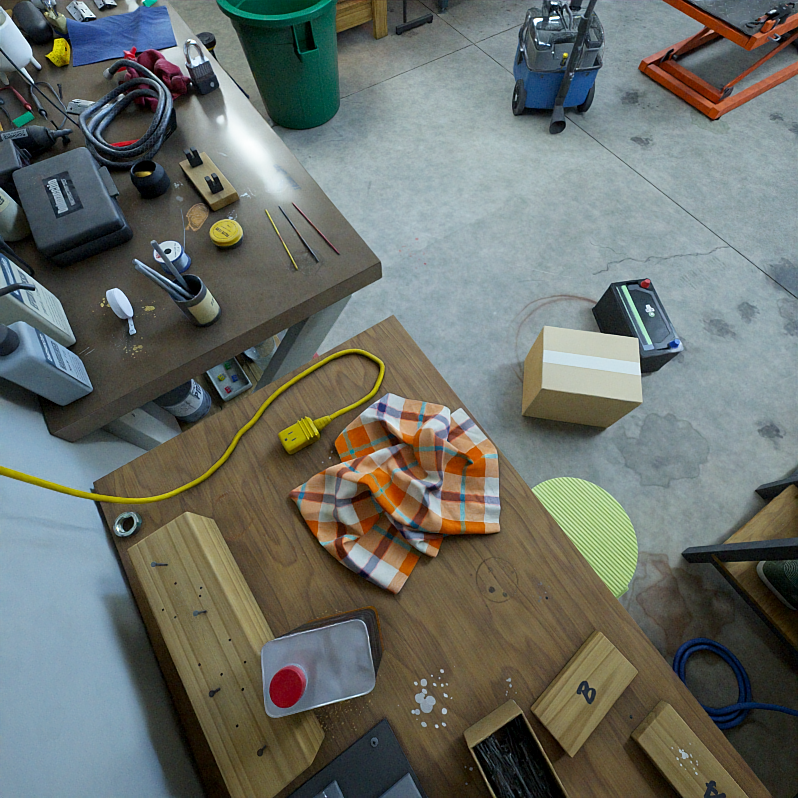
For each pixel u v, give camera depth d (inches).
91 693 17.94
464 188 85.57
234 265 30.82
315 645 16.29
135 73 37.23
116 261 31.04
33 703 15.38
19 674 15.51
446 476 26.14
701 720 21.36
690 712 21.50
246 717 18.66
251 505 25.78
